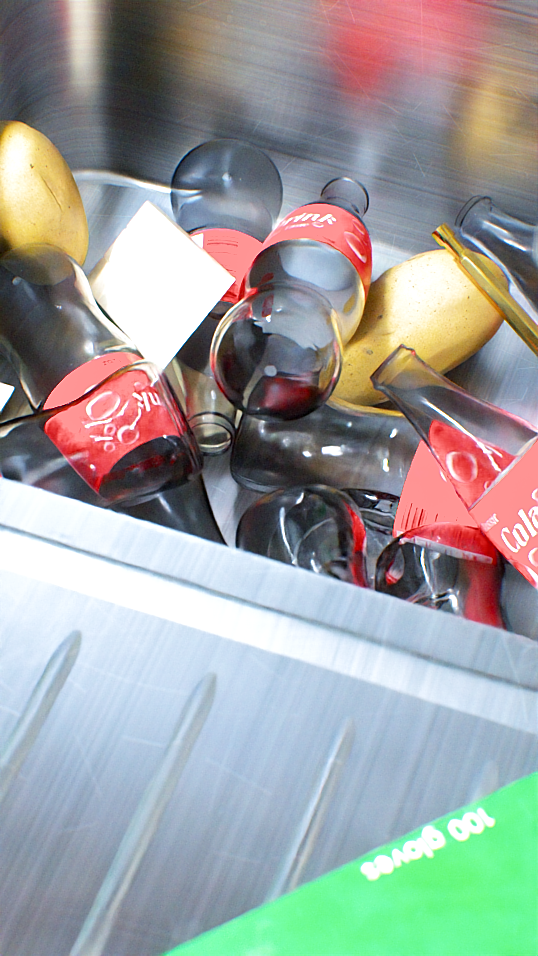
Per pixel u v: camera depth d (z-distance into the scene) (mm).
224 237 1119
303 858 654
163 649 704
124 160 1236
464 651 703
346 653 703
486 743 688
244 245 1119
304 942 561
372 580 1057
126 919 639
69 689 691
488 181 1165
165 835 658
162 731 683
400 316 1101
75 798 665
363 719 691
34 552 722
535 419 1139
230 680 698
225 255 1109
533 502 981
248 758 678
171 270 1106
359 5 1119
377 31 1126
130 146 1228
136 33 1176
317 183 1203
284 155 1198
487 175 1163
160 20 1165
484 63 1118
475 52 1116
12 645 701
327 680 700
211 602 711
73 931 635
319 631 705
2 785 664
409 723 691
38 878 646
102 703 689
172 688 694
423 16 1111
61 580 719
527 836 586
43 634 705
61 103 1206
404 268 1120
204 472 1101
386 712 693
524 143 1142
